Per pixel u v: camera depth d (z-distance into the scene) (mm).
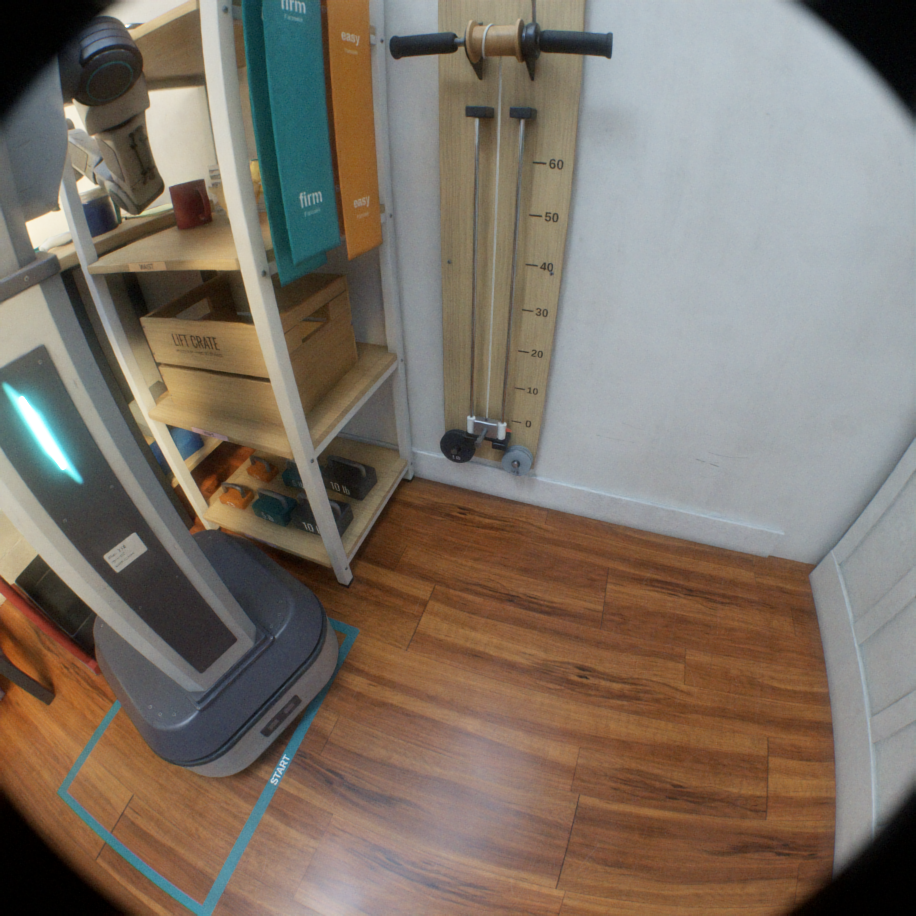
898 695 559
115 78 321
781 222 629
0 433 262
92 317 1121
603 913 515
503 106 646
